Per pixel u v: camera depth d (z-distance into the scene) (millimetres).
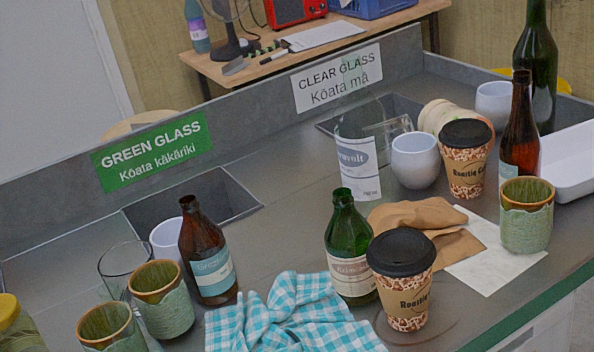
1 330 706
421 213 856
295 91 1281
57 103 2340
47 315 889
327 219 975
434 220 857
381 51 1360
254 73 2068
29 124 2315
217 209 1229
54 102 2333
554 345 1225
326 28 2337
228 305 837
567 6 1987
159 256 862
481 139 887
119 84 2380
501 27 2291
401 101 1335
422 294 697
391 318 730
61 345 826
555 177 954
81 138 2443
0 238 1074
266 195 1074
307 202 1030
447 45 2614
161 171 1191
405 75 1424
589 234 826
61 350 817
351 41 2225
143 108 2467
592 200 890
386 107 1360
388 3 2341
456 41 2551
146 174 1176
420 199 976
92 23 2266
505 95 1136
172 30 2407
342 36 2215
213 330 796
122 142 1126
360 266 752
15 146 2319
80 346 817
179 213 1186
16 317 722
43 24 2205
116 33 2295
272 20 2392
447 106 1063
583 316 1812
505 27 2273
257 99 1241
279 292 795
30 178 1062
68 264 997
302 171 1125
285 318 764
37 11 2177
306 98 1303
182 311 779
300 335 717
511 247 809
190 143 1200
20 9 2145
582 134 1002
